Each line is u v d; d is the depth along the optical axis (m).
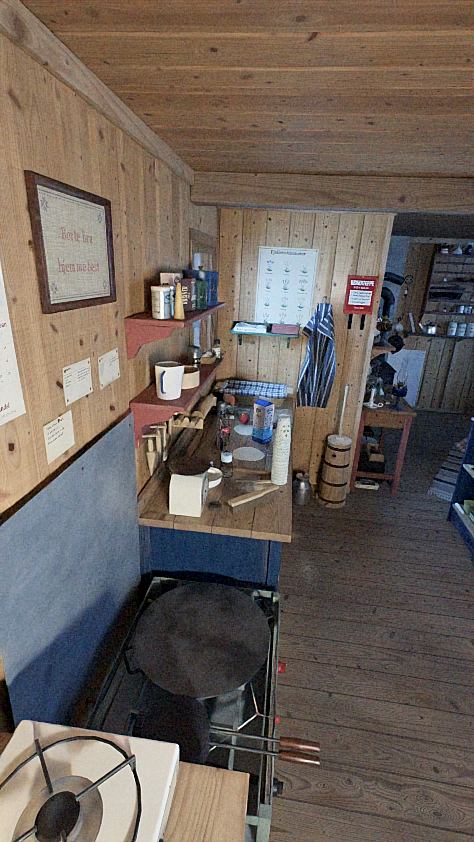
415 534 3.040
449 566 2.728
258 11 0.758
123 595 1.558
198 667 1.291
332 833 1.420
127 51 0.927
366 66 0.936
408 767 1.617
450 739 1.722
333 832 1.423
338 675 1.956
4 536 0.834
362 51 0.874
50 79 0.910
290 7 0.742
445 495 3.589
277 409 3.004
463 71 0.940
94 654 1.340
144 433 1.655
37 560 0.959
